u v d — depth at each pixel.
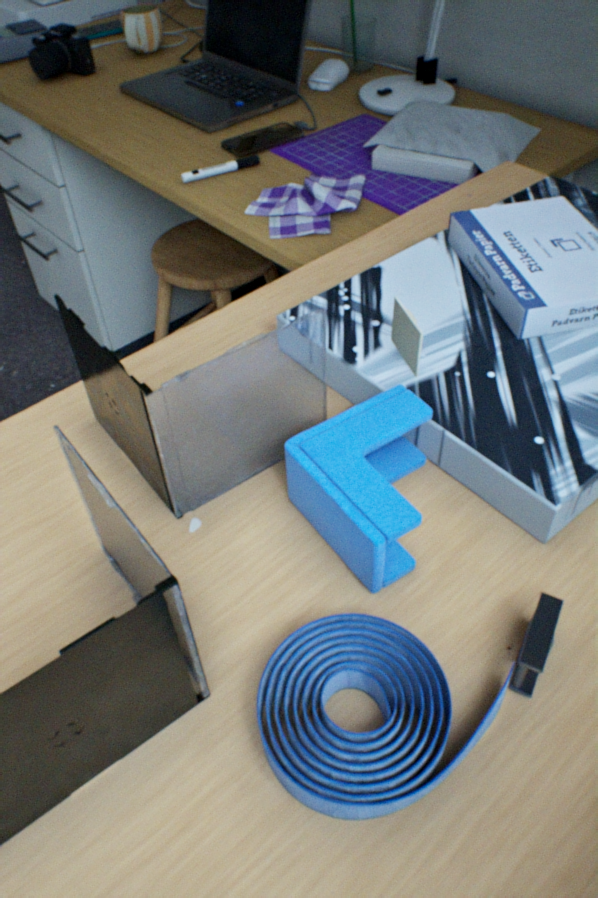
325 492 0.467
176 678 0.393
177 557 0.504
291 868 0.365
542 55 1.335
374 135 1.325
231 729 0.417
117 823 0.383
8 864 0.371
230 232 1.130
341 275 0.749
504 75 1.413
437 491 0.538
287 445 0.495
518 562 0.491
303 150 1.290
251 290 2.300
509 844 0.369
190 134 1.365
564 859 0.364
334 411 0.603
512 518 0.513
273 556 0.501
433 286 0.658
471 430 0.525
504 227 0.669
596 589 0.474
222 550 0.507
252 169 1.249
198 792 0.393
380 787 0.371
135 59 1.681
